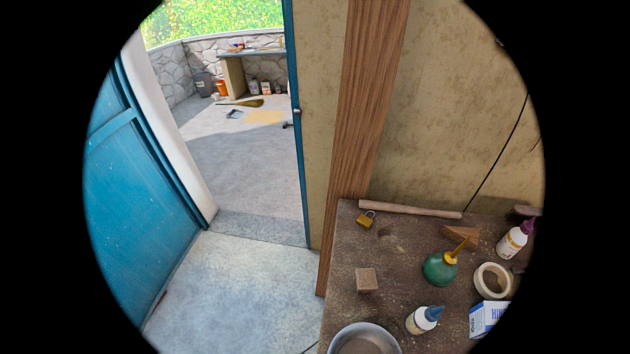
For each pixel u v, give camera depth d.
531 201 0.795
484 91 0.566
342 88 0.500
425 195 0.904
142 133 0.943
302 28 0.560
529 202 0.801
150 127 0.986
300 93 0.699
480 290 0.429
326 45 0.581
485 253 0.509
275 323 1.102
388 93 0.475
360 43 0.431
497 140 0.659
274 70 3.651
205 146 2.517
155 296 1.099
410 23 0.498
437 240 0.552
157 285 1.121
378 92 0.481
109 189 0.808
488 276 0.460
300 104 0.727
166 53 3.224
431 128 0.690
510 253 0.464
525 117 0.573
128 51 0.775
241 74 3.706
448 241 0.547
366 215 0.628
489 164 0.730
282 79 3.742
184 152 1.286
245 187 1.942
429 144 0.733
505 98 0.558
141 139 0.948
